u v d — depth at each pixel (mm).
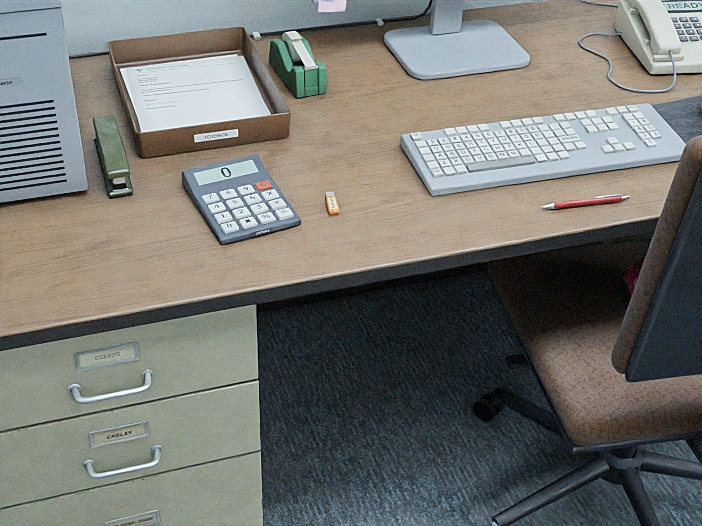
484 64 1872
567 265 1886
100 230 1460
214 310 1368
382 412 2209
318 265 1411
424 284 2559
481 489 2050
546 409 2092
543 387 1699
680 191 1242
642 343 1402
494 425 2189
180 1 1926
